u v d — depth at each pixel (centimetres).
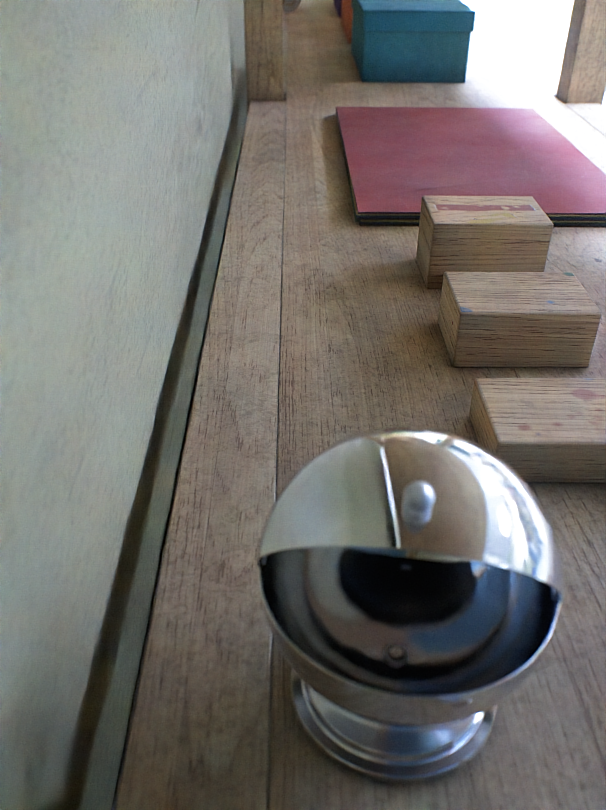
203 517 42.5
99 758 37.8
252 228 78.2
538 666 34.5
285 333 60.0
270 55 120.8
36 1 28.2
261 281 67.8
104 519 38.7
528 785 30.0
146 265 49.8
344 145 98.2
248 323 61.3
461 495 25.5
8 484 25.5
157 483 54.1
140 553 48.0
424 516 24.2
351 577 34.6
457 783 30.0
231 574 39.0
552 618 28.5
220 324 61.1
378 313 62.9
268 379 54.4
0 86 24.7
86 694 35.4
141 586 48.4
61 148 31.3
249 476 45.4
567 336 54.5
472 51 163.4
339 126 107.5
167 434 58.5
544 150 97.2
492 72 145.1
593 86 123.9
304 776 30.2
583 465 44.4
